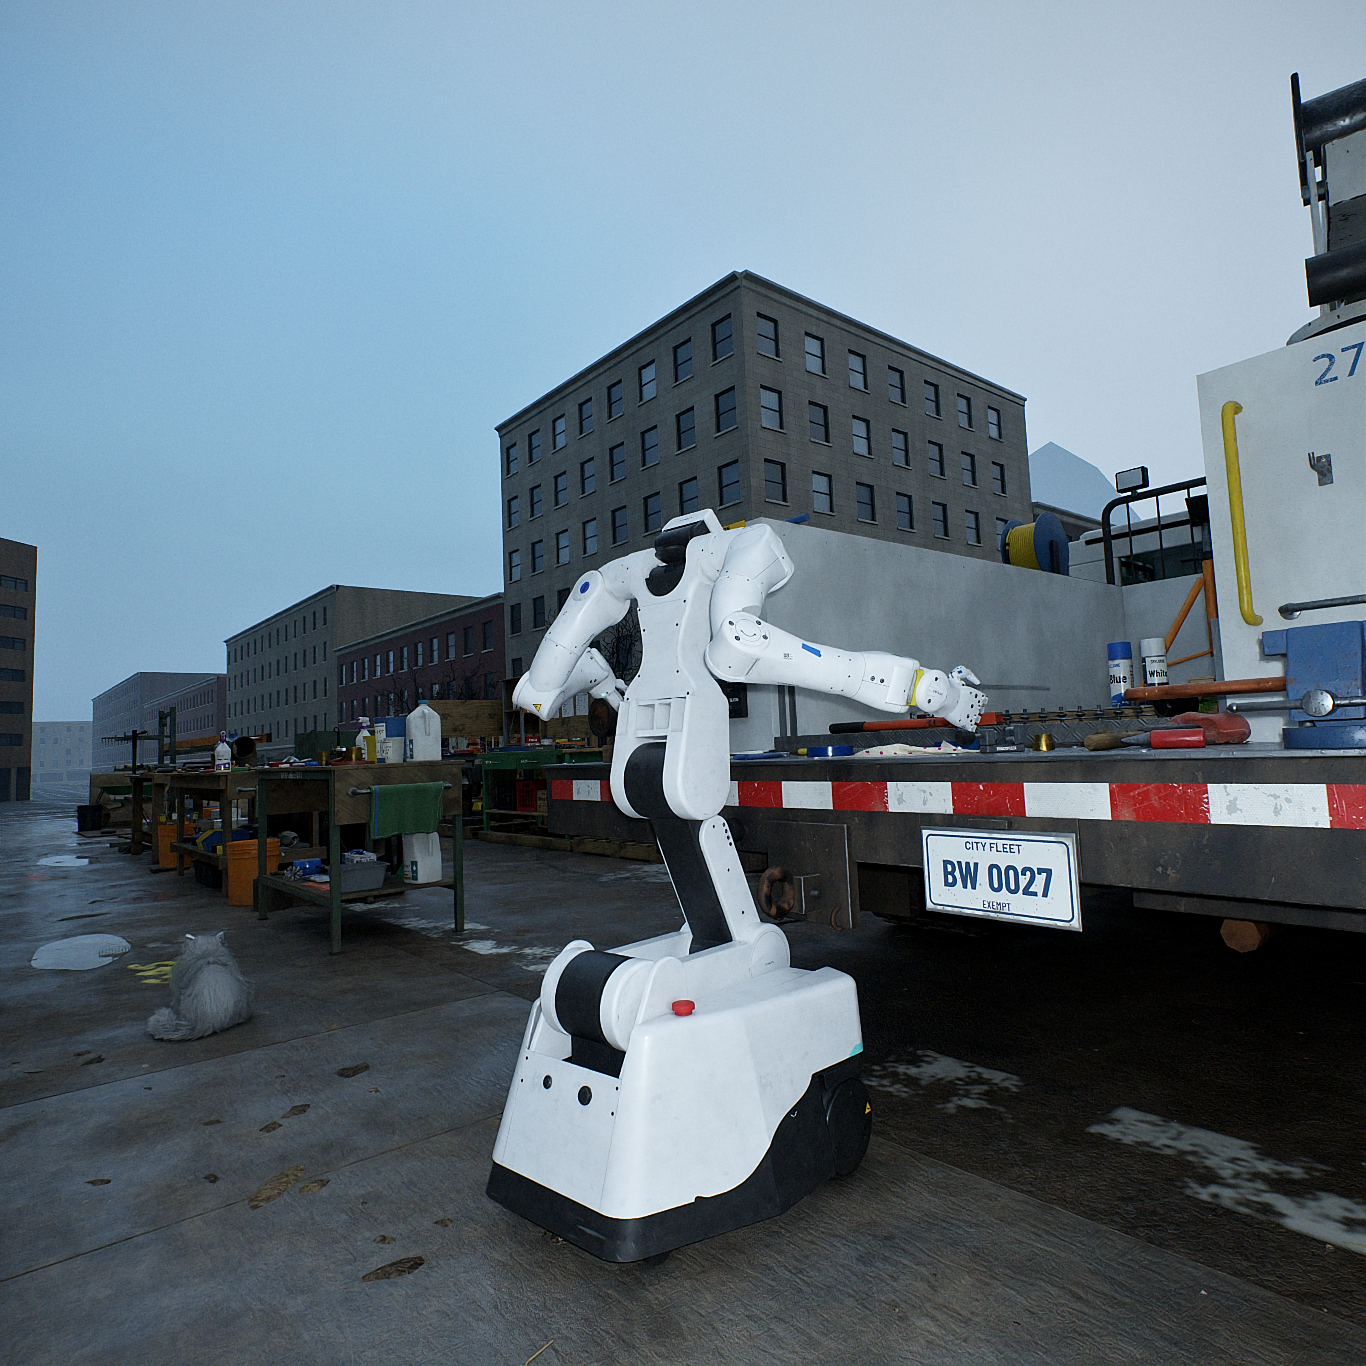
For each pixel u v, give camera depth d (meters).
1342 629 1.161
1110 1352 1.170
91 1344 1.274
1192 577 4.386
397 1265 1.433
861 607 3.210
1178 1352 1.164
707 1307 1.299
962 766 1.651
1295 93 1.974
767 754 2.255
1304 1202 1.512
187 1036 2.688
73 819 15.470
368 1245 1.503
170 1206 1.665
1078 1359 1.159
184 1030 2.669
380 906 4.961
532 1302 1.328
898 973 3.093
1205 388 1.872
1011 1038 2.387
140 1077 2.369
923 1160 1.721
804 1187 1.494
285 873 4.430
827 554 3.112
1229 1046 2.260
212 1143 1.936
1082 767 1.474
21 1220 1.636
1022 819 1.549
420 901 5.075
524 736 10.073
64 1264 1.484
